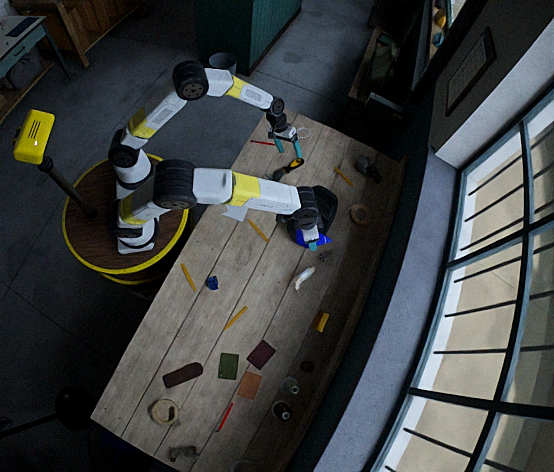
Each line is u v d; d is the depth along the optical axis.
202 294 1.188
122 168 1.141
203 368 1.112
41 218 2.251
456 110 0.849
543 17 0.343
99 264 1.191
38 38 2.039
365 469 0.691
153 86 2.591
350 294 1.170
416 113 1.381
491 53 0.606
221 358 1.117
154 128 0.988
